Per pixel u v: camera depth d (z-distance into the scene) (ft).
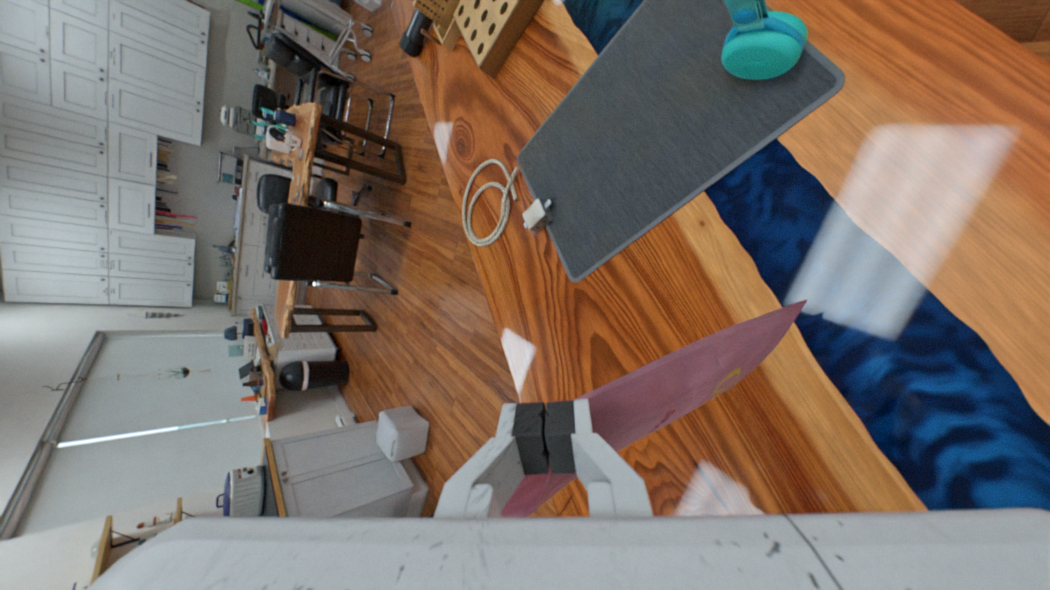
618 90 1.909
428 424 7.963
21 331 10.712
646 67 1.792
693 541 0.194
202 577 0.221
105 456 8.113
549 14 2.336
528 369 2.346
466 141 3.011
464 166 3.017
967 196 1.019
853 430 1.183
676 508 1.603
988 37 0.997
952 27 1.049
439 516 0.262
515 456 0.335
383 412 7.947
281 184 10.448
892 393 1.119
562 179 2.180
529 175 2.401
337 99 9.574
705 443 1.526
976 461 0.987
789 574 0.172
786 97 1.350
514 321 2.467
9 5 9.661
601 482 0.265
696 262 1.585
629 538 0.202
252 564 0.224
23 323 11.076
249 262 15.393
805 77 1.308
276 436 9.970
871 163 1.176
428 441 8.041
